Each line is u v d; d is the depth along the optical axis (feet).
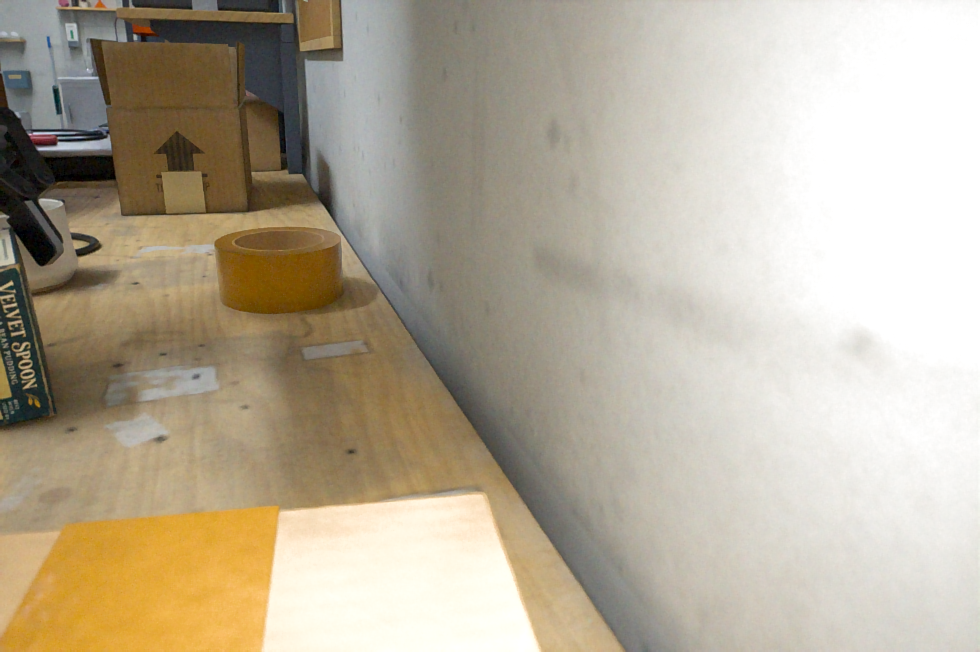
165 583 0.466
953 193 0.438
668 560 0.798
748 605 0.669
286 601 0.456
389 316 1.843
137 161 2.865
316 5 3.024
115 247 2.440
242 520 0.533
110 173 3.762
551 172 0.999
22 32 20.612
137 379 1.445
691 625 0.765
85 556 0.489
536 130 1.034
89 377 1.447
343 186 2.946
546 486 1.126
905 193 0.470
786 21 0.555
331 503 1.057
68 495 1.056
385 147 2.065
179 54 2.758
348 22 2.471
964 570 0.453
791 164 0.566
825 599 0.573
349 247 2.516
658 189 0.749
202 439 1.224
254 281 1.810
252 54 3.855
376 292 2.032
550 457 1.099
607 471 0.921
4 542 0.501
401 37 1.759
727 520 0.689
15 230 1.451
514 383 1.221
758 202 0.606
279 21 3.800
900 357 0.486
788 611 0.617
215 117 2.891
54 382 1.420
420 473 1.142
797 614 0.606
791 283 0.578
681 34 0.685
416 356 1.597
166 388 1.409
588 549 0.998
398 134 1.889
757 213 0.609
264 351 1.601
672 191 0.725
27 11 20.480
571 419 1.013
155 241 2.532
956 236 0.438
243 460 1.164
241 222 2.859
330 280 1.910
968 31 0.418
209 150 2.928
